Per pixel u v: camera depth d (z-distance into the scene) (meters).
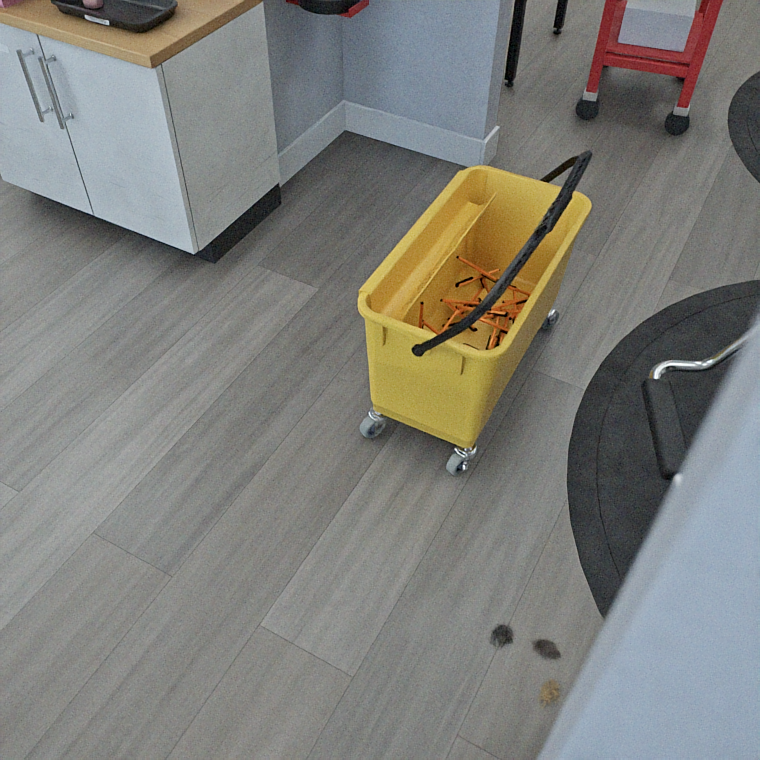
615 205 2.102
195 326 1.759
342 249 1.956
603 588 1.330
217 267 1.901
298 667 1.235
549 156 2.263
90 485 1.464
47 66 1.642
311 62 2.068
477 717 1.187
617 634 0.318
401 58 2.109
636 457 1.515
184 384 1.640
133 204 1.807
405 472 1.494
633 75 2.611
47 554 1.364
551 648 1.262
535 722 1.183
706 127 2.387
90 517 1.416
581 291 1.860
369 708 1.193
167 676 1.222
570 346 1.733
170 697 1.201
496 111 2.159
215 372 1.664
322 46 2.087
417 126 2.212
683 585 0.248
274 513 1.428
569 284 1.877
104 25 1.549
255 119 1.835
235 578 1.338
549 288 1.504
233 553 1.371
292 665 1.237
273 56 1.909
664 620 0.266
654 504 1.442
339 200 2.099
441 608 1.306
